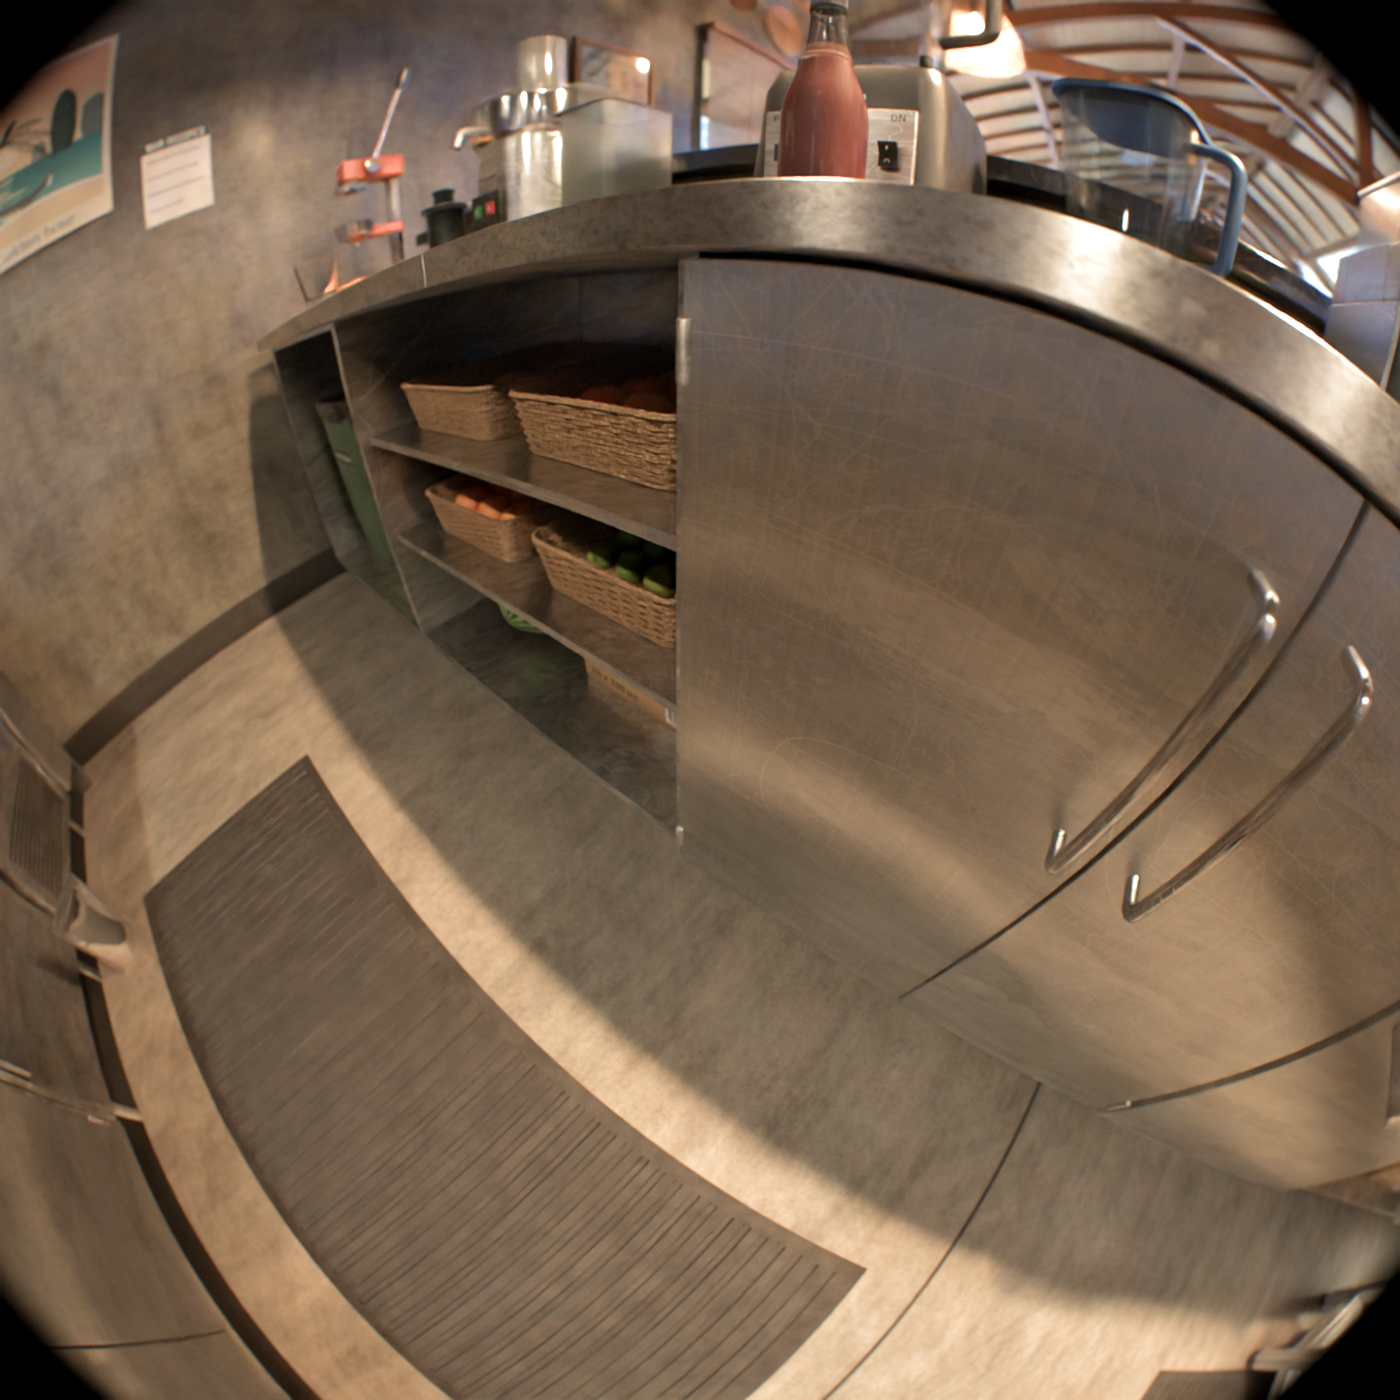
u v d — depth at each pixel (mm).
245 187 548
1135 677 210
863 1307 351
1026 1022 434
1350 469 72
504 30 618
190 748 1005
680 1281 401
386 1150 495
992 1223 415
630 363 678
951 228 135
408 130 765
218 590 1200
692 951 775
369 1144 496
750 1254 433
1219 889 212
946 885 407
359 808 931
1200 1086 283
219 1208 319
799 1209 482
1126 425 152
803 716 411
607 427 492
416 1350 250
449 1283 358
